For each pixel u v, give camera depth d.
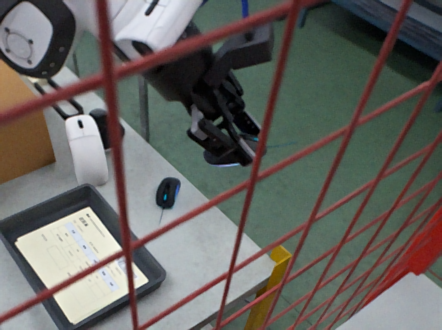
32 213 0.763
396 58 2.808
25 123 0.769
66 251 0.748
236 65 0.438
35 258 0.738
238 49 0.423
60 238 0.762
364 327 0.464
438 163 2.300
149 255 0.713
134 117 2.412
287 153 2.301
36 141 0.809
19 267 0.692
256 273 0.745
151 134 2.343
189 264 0.750
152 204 0.819
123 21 0.398
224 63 0.446
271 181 2.189
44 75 0.457
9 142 0.778
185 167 2.220
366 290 1.866
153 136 2.335
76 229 0.774
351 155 2.310
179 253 0.761
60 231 0.770
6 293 0.707
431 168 2.278
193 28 0.432
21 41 0.419
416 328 0.465
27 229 0.772
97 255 0.746
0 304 0.697
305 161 2.273
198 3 0.372
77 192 0.790
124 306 0.693
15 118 0.072
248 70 2.683
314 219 0.196
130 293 0.135
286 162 0.141
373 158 2.303
